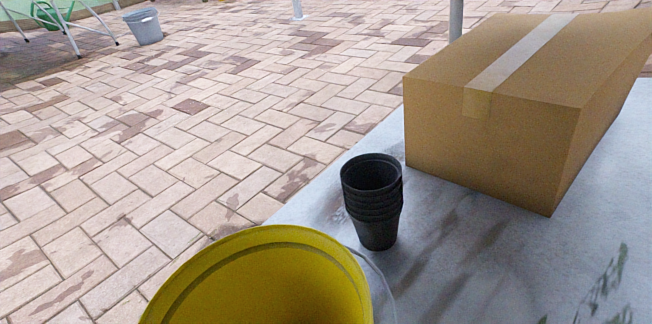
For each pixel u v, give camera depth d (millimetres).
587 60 570
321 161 1258
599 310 461
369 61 1936
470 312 484
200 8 4100
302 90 1779
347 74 1850
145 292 921
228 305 430
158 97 2032
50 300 958
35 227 1230
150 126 1736
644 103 795
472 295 503
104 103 2104
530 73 569
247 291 438
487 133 585
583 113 488
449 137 642
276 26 2867
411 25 2307
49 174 1518
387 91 1613
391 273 554
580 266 511
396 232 581
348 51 2117
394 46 2051
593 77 526
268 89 1862
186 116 1760
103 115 1962
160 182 1323
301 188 1159
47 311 930
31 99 2371
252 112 1673
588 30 660
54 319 907
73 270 1033
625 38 604
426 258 565
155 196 1263
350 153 835
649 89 834
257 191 1182
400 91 1588
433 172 715
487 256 550
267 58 2279
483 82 571
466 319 478
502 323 465
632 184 618
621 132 730
